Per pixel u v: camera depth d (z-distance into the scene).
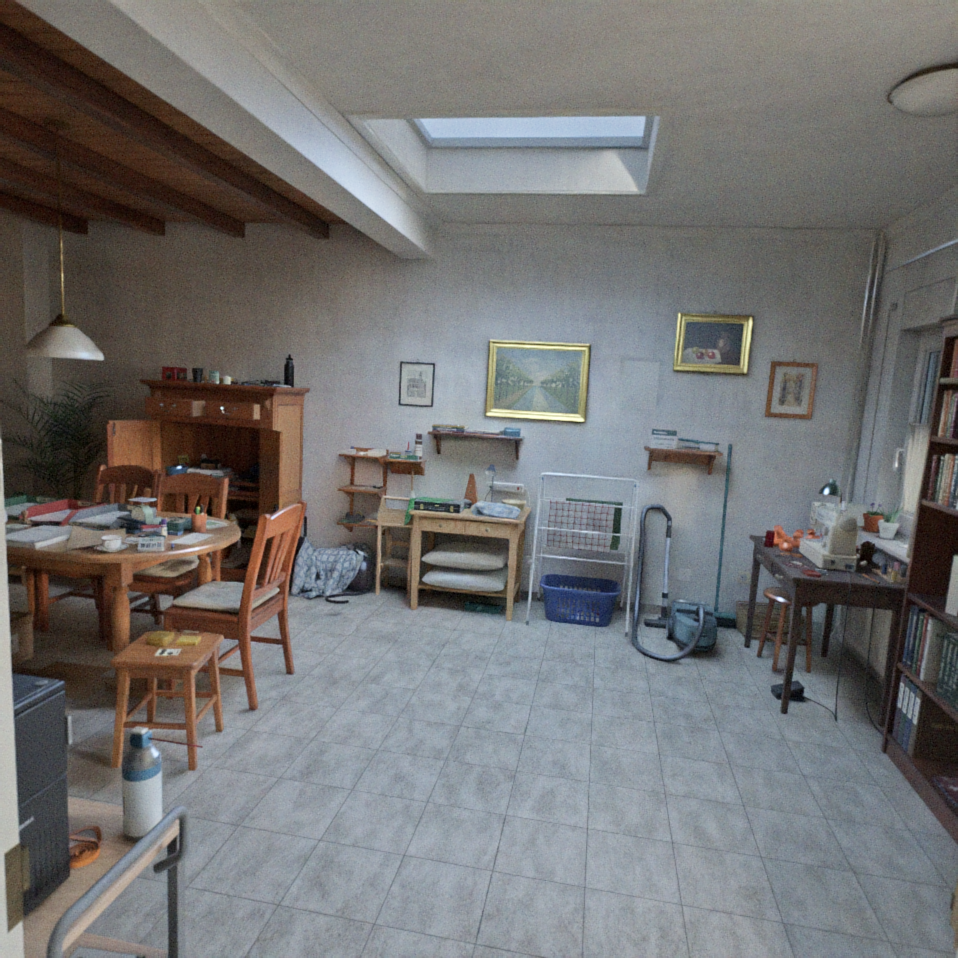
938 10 1.959
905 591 3.061
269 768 2.751
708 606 4.451
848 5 1.960
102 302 5.466
